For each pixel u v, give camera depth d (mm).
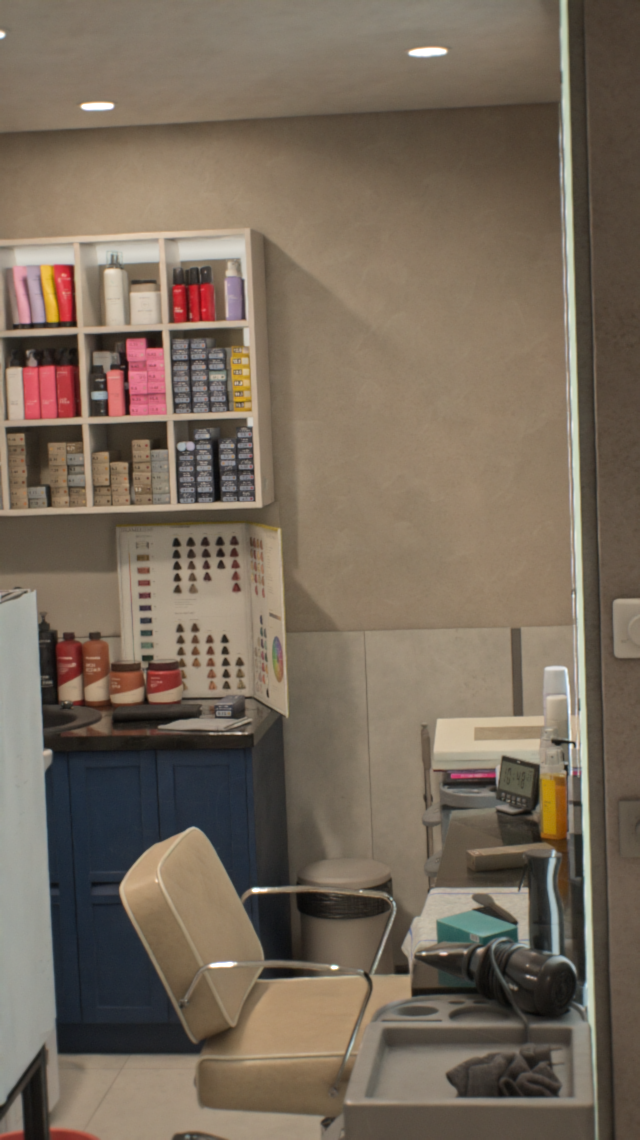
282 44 4604
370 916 5802
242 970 4262
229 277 5734
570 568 5942
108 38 4430
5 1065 3339
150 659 6065
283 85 5257
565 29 2892
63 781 5530
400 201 5890
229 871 5503
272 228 5941
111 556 6085
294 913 6132
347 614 6031
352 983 4398
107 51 4603
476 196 5864
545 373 5893
